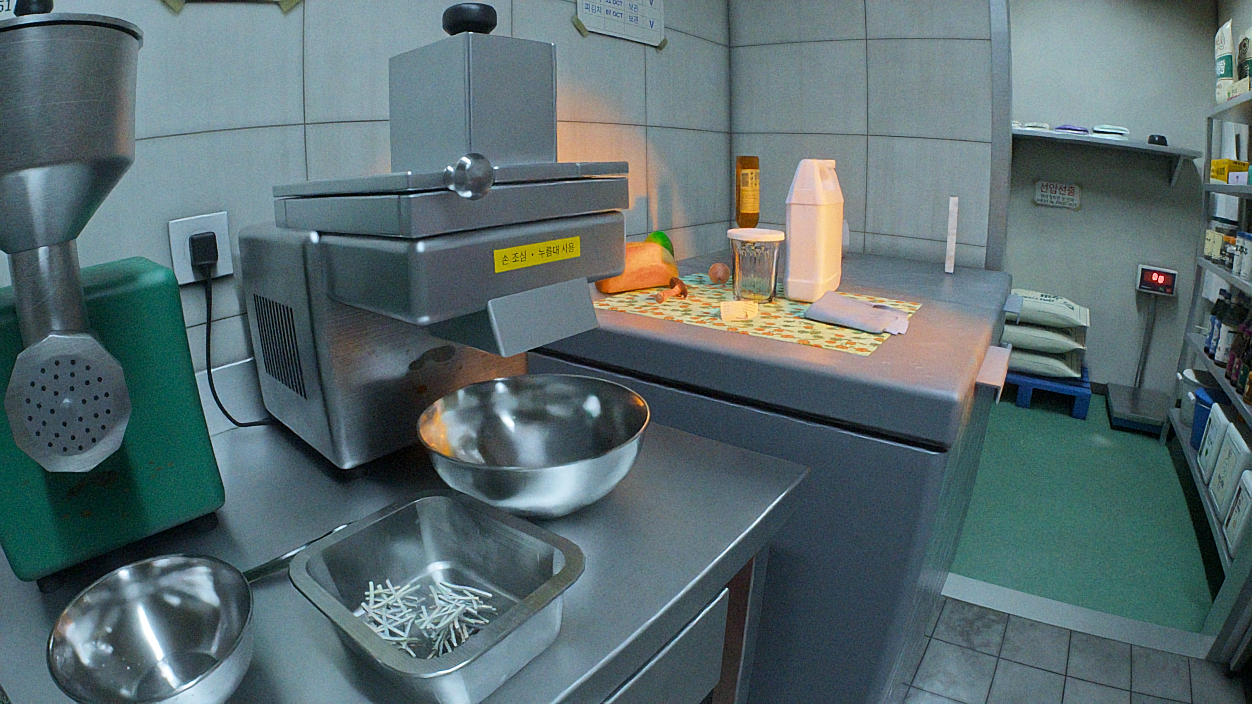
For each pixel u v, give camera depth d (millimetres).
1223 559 1139
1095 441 2334
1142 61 2275
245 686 317
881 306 818
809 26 1411
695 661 485
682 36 1391
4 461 311
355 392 573
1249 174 1314
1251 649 863
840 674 711
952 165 1286
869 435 631
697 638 477
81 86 256
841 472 655
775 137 1561
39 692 249
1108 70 2422
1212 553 1403
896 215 1409
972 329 776
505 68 479
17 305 285
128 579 329
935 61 1240
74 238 316
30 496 331
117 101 294
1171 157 2315
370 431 594
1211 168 1775
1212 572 1316
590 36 1149
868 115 1386
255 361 735
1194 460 1670
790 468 631
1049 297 2799
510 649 346
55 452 269
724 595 503
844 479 654
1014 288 3019
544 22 1048
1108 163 2569
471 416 639
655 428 739
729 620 680
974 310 883
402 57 498
